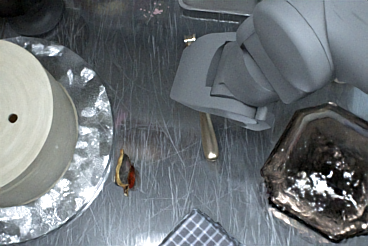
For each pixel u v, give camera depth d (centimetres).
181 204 71.6
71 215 71.5
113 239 71.3
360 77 28.9
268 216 69.9
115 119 76.0
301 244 68.5
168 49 78.2
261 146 72.7
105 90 76.1
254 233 69.5
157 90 76.6
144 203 72.2
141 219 71.6
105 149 73.6
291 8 30.4
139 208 72.1
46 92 66.0
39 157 64.7
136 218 71.8
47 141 65.0
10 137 64.9
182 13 79.6
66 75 77.3
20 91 66.4
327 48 30.3
